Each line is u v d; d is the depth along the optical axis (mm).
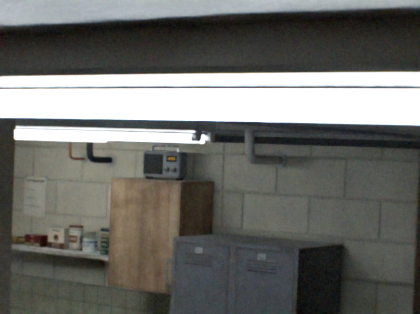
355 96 944
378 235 5369
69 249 6313
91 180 6439
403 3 831
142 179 5840
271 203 5727
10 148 3112
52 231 6415
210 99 1030
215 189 5932
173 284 5524
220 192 5913
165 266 5737
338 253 5443
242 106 1010
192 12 943
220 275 5361
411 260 5262
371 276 5384
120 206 5920
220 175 5914
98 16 996
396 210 5315
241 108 1011
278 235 5697
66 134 4239
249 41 1002
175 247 5522
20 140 6783
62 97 1138
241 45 1006
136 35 1079
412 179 5269
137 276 5843
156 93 1071
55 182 6606
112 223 5950
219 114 1031
